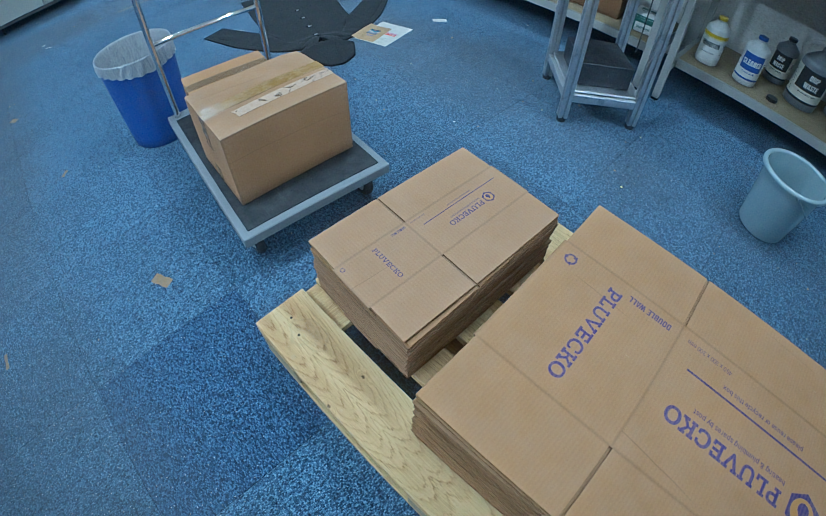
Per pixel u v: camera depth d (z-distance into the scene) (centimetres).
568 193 150.1
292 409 104.2
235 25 239.2
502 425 65.7
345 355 97.8
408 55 208.9
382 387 93.4
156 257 132.2
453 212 100.4
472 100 184.1
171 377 107.9
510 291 108.7
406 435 87.0
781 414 64.0
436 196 103.5
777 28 171.5
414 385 108.6
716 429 63.4
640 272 83.4
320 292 110.5
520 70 202.0
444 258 93.1
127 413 101.1
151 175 156.4
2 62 242.4
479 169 109.4
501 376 70.7
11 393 101.4
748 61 161.3
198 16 253.2
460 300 87.4
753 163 166.3
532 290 80.9
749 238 139.0
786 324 116.9
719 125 182.8
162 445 96.8
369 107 180.1
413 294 87.2
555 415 66.5
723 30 163.2
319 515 89.2
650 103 189.9
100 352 111.2
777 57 166.6
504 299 123.9
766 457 59.6
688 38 212.1
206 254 133.0
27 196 151.7
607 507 57.4
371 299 86.4
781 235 131.9
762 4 170.6
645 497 57.8
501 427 65.6
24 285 124.6
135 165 160.5
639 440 63.3
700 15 199.1
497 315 77.7
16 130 183.4
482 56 209.7
